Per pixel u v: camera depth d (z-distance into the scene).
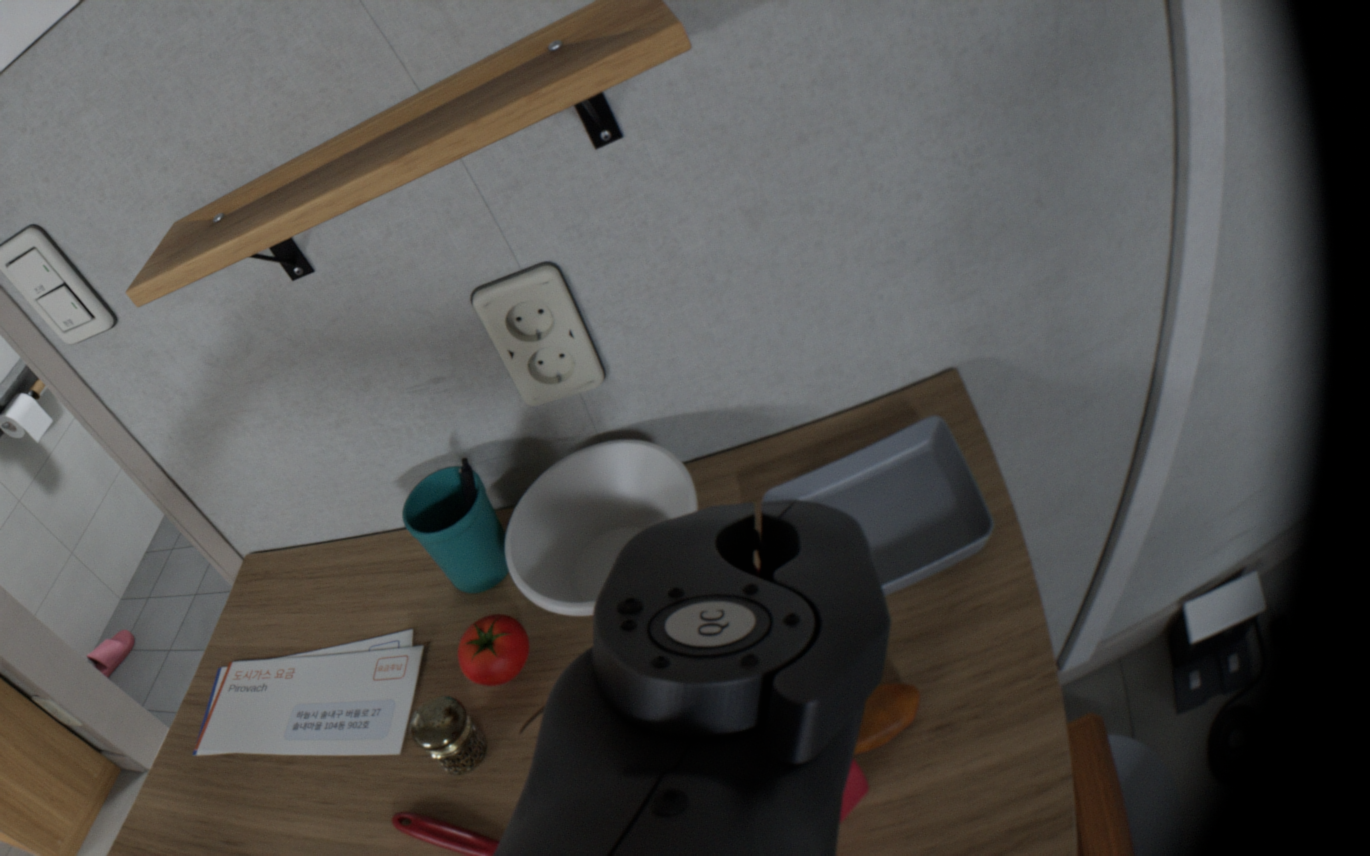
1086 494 0.244
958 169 0.263
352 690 0.582
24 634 1.554
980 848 0.109
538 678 0.464
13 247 0.702
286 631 0.703
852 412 0.389
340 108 0.490
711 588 0.107
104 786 1.636
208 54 0.510
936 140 0.267
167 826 0.580
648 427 0.510
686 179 0.392
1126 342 0.182
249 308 0.634
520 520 0.529
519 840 0.084
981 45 0.214
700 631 0.095
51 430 2.387
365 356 0.608
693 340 0.450
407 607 0.620
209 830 0.549
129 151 0.592
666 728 0.085
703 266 0.417
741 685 0.077
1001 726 0.145
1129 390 0.186
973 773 0.145
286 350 0.643
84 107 0.584
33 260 0.699
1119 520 0.206
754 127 0.347
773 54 0.316
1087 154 0.175
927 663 0.220
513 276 0.497
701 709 0.081
